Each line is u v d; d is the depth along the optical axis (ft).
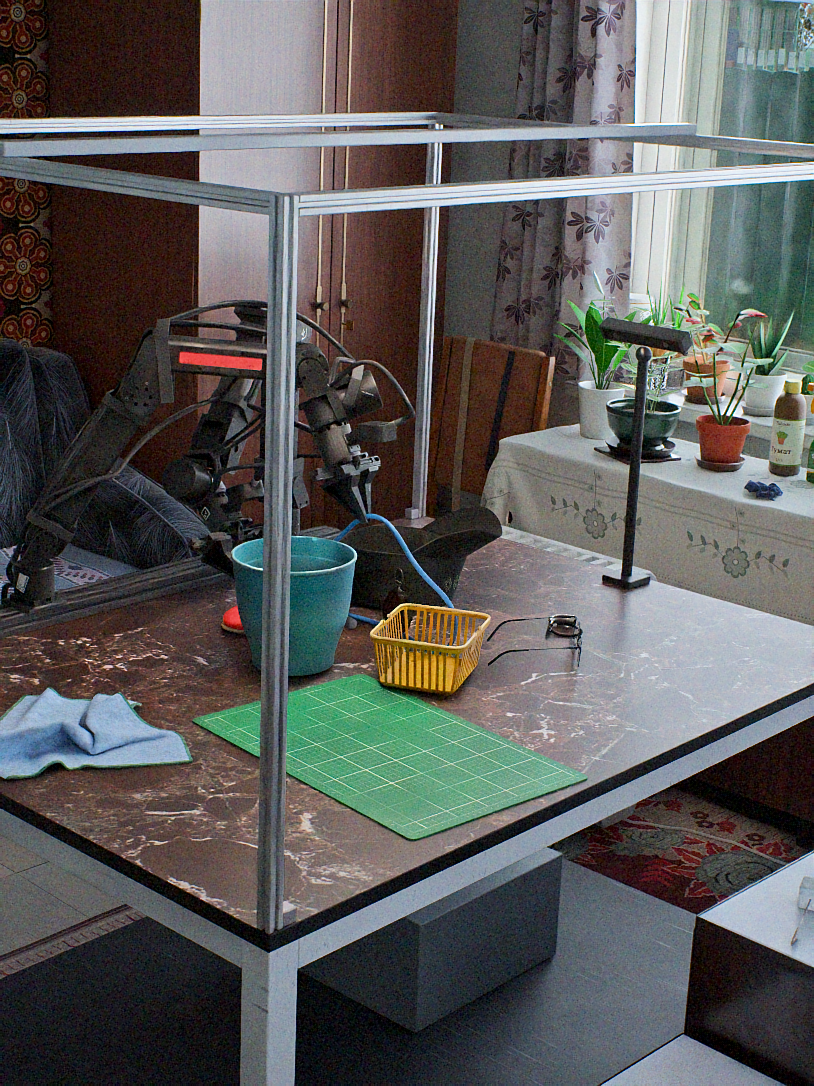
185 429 14.468
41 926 11.300
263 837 5.931
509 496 13.987
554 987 9.360
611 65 14.313
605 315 14.866
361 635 8.938
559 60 14.655
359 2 14.583
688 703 8.214
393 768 7.351
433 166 10.480
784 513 12.208
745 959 6.856
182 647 8.667
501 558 10.317
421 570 8.671
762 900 7.126
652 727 7.915
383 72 14.951
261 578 8.134
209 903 6.200
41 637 8.724
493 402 14.987
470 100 15.944
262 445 9.855
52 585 8.851
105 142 6.522
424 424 10.926
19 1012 8.924
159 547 14.033
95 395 15.261
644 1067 6.830
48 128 8.434
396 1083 8.459
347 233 15.070
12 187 14.973
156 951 9.554
